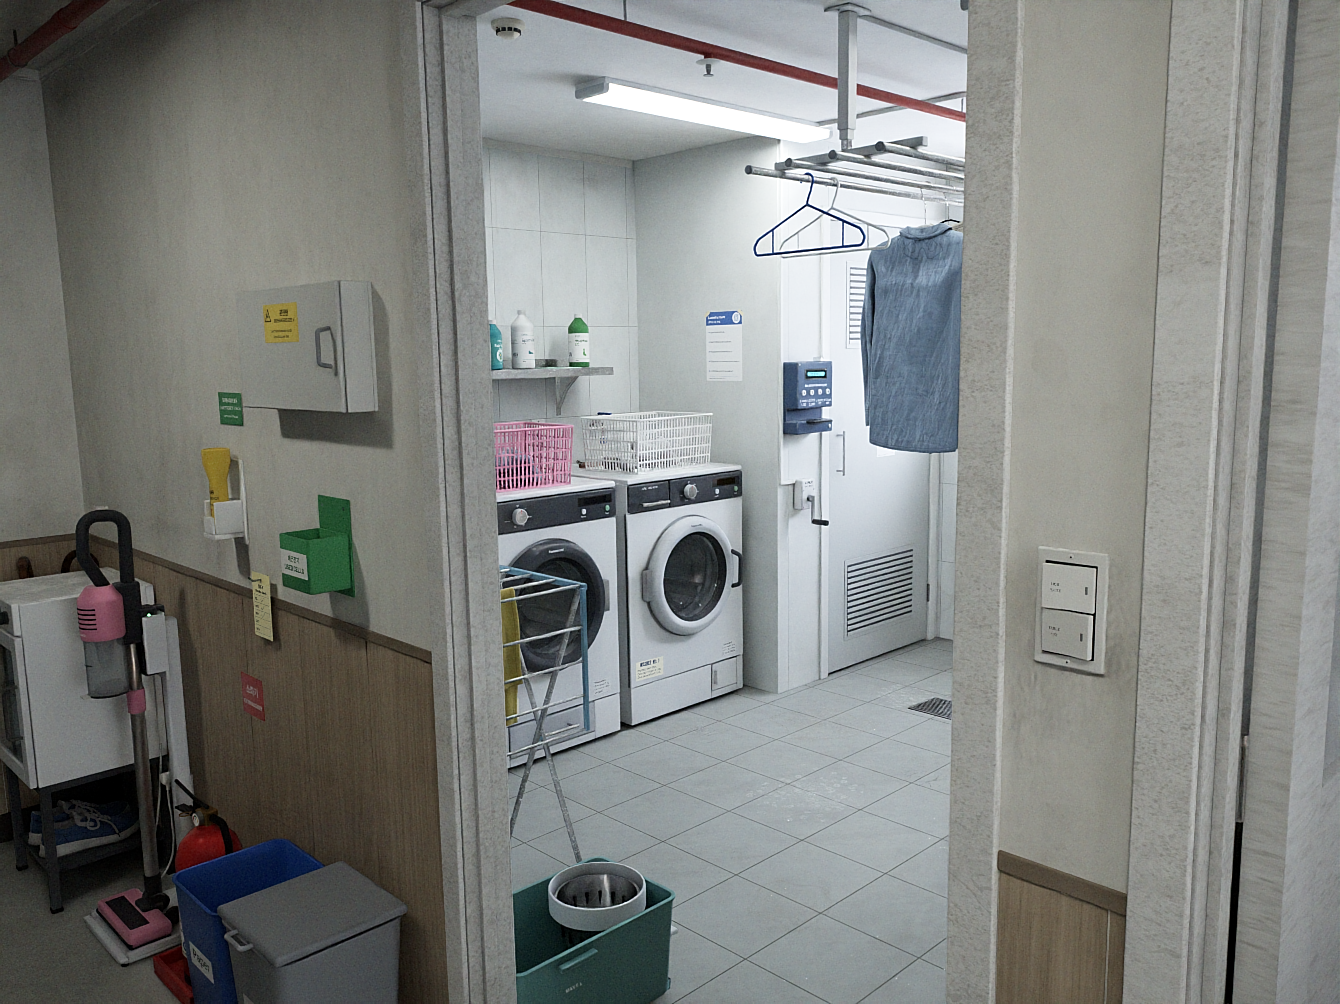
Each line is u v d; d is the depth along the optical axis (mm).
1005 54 1035
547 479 3878
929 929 2735
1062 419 1047
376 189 1917
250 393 2228
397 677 2063
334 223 2040
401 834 2124
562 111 3862
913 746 3986
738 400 4589
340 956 1997
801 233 4440
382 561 2057
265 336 2144
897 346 3333
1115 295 997
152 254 2733
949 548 5374
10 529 3270
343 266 2034
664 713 4324
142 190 2732
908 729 4164
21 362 3249
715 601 4426
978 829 1155
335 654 2243
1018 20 1022
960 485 1123
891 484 5073
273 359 2131
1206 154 917
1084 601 1040
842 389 4734
